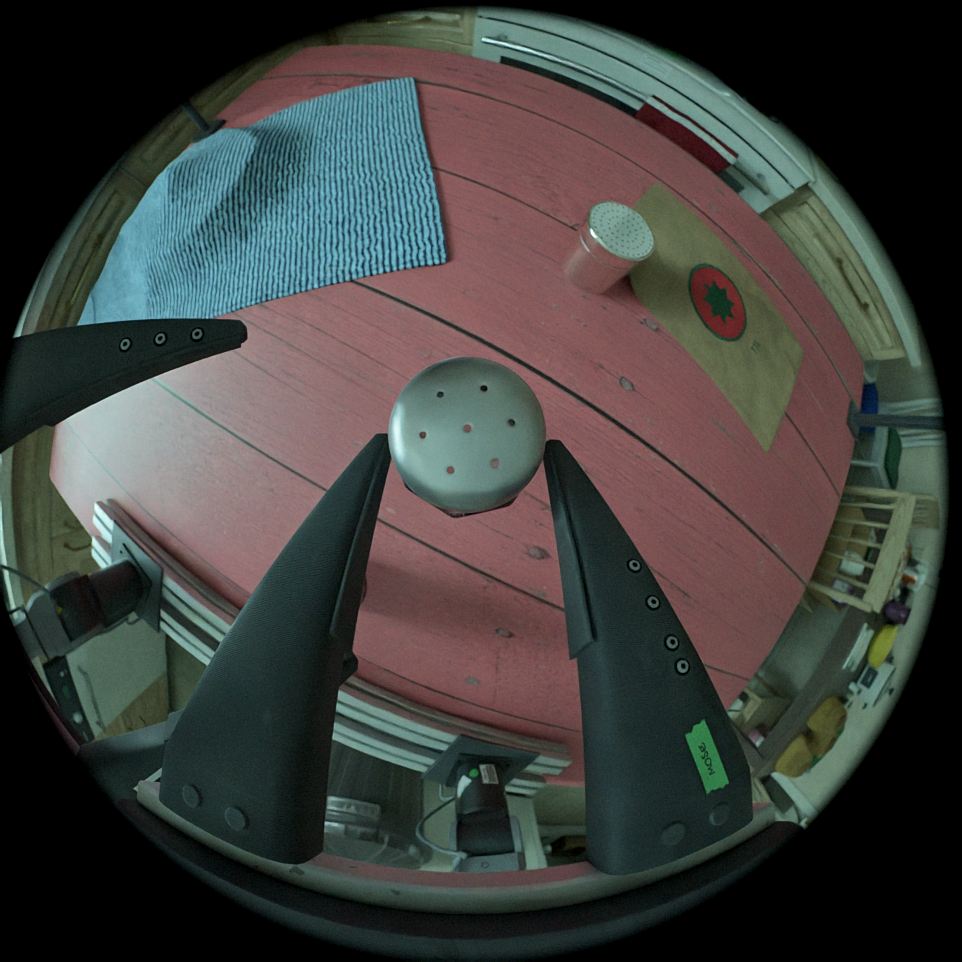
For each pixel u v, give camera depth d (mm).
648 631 55
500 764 360
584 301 333
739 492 375
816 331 347
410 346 333
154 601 310
